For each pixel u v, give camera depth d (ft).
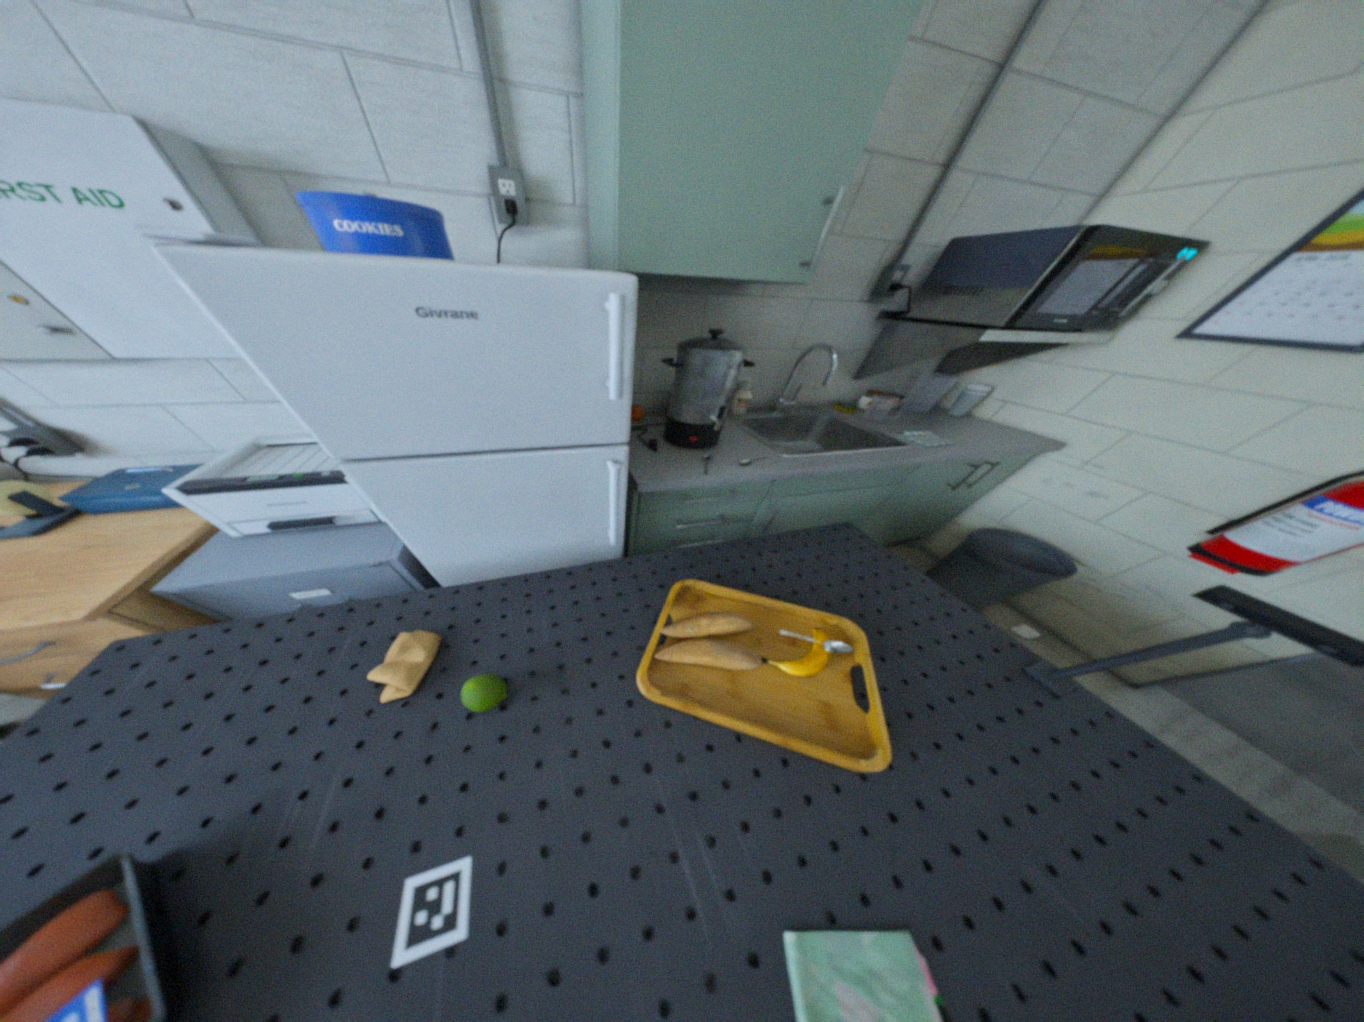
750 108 1.856
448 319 1.507
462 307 1.485
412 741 1.611
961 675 2.034
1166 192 3.318
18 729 1.577
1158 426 3.602
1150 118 3.200
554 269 1.480
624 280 1.557
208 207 2.047
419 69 2.046
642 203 2.056
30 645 2.197
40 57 1.750
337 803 1.411
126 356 2.416
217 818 1.355
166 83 1.887
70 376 2.751
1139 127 3.236
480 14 1.918
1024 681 2.021
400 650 1.932
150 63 1.832
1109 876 1.336
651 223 2.142
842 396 5.062
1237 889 1.322
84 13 1.693
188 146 1.990
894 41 1.793
